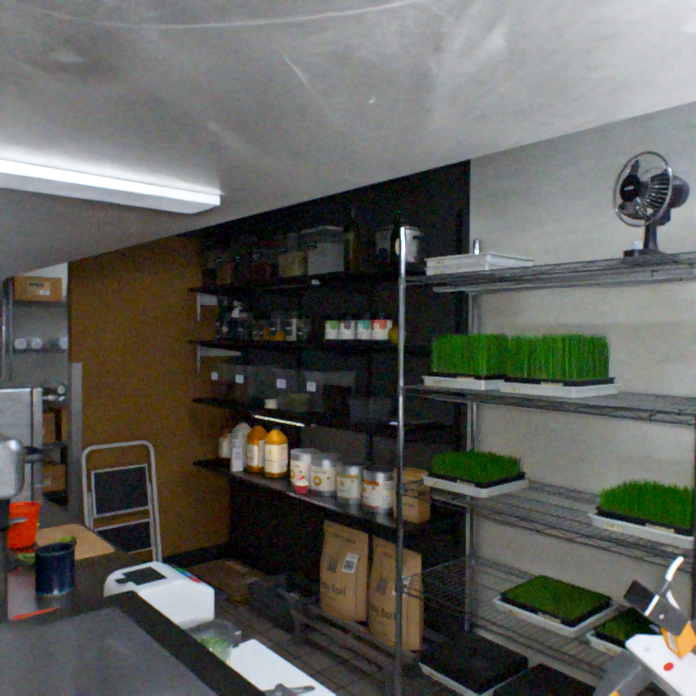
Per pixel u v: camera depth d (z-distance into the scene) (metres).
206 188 0.298
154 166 0.259
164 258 3.871
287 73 0.166
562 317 2.362
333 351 3.003
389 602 2.671
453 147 0.230
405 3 0.130
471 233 2.678
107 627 0.903
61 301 5.268
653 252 1.817
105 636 0.876
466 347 2.262
